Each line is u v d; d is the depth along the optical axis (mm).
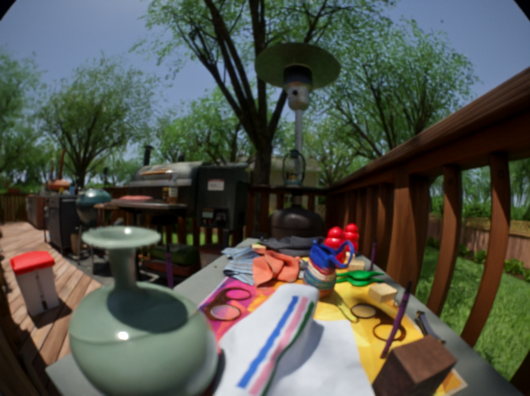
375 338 173
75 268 1386
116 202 1217
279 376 114
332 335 187
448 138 208
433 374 51
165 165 1525
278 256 460
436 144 253
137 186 1456
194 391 74
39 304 478
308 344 174
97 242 73
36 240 1602
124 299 92
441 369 51
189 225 8393
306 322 158
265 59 1355
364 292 315
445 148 235
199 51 4752
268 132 4969
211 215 1399
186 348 86
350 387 102
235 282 368
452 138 200
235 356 118
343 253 461
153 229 2220
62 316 605
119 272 94
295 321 152
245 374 96
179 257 1489
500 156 97
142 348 69
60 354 330
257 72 1534
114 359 54
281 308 172
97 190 1595
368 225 751
